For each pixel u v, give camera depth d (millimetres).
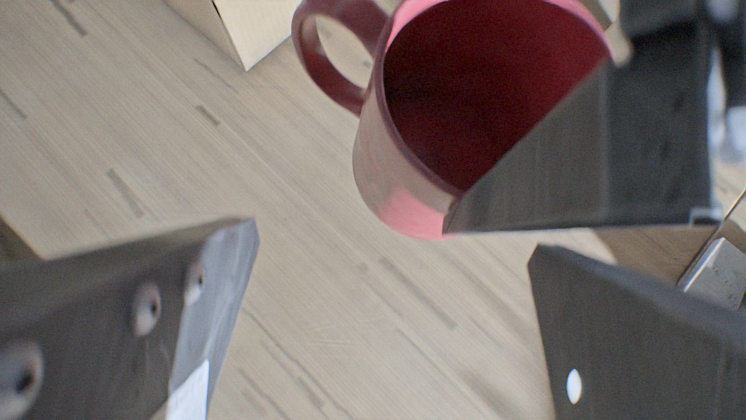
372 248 454
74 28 525
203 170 474
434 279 446
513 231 123
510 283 448
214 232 83
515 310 439
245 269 103
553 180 62
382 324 431
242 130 491
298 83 512
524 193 72
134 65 512
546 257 102
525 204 71
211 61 517
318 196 470
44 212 454
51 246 443
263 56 517
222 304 89
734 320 56
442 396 412
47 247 443
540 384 419
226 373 412
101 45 519
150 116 492
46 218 452
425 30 167
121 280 52
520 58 179
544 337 100
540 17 156
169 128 488
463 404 411
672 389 57
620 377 69
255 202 465
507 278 449
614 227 105
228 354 417
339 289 440
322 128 495
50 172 468
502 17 164
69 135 481
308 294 437
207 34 504
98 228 451
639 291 66
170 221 455
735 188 489
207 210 460
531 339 431
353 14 145
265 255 448
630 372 66
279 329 426
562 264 93
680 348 56
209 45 524
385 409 407
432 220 165
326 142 490
